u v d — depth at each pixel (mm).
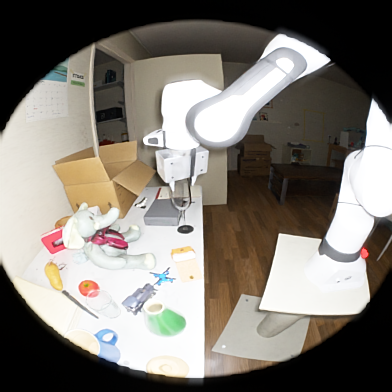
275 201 2257
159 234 612
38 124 477
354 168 250
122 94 2105
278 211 2020
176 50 1767
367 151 206
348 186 306
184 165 444
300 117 2925
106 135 2449
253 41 1360
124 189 740
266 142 3255
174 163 425
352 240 285
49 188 607
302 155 3154
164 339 255
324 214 1861
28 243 447
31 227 480
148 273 444
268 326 607
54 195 641
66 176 591
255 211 2057
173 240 579
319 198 2257
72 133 736
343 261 310
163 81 1473
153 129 1752
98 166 567
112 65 1814
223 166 1989
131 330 269
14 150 379
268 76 193
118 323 283
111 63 1790
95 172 588
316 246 516
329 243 345
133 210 779
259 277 1169
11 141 353
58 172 571
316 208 2009
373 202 186
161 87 1510
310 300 327
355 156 260
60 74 474
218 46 1646
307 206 2075
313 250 501
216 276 1221
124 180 675
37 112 441
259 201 2282
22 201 443
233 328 780
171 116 337
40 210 544
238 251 1462
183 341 251
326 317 698
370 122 196
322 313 277
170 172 438
